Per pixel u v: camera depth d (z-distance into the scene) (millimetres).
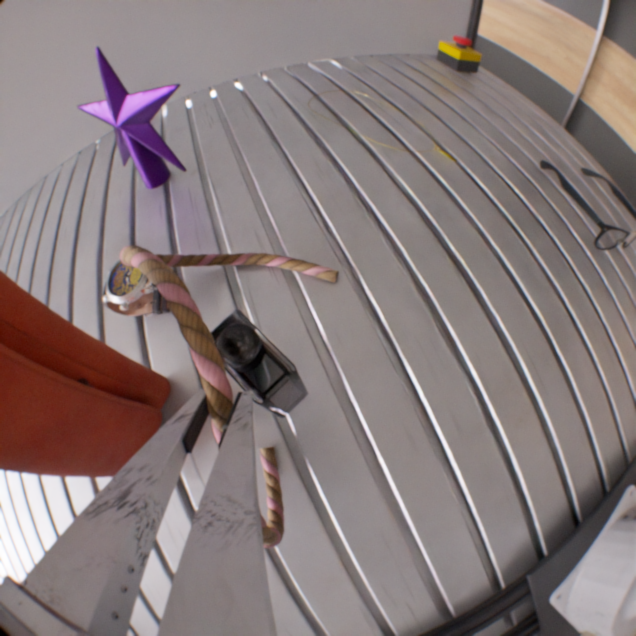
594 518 133
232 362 140
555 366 216
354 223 276
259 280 255
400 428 206
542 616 99
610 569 78
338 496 188
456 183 299
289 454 202
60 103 281
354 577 170
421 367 223
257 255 253
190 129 365
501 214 291
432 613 140
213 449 202
